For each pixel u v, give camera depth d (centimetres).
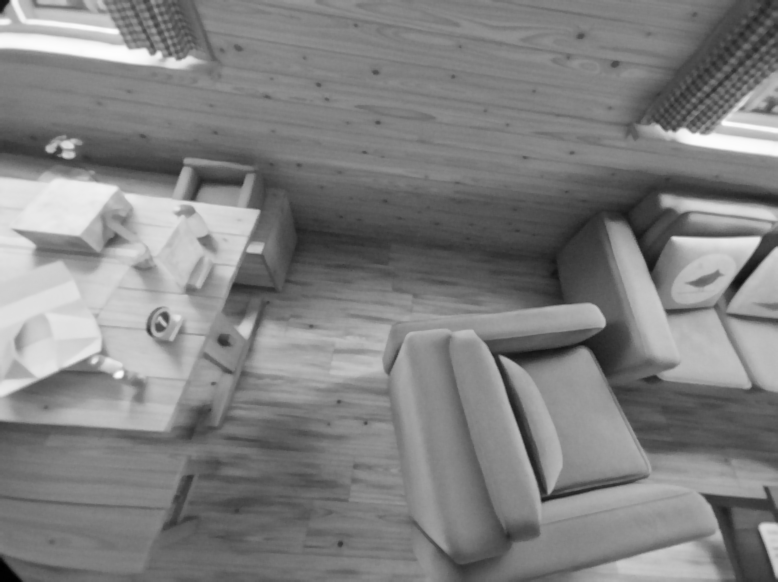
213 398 149.0
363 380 166.7
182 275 96.8
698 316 158.3
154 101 141.5
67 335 86.1
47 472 98.5
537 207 182.6
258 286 187.5
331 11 109.0
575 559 90.1
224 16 112.4
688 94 118.6
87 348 86.3
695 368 144.7
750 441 173.2
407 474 111.5
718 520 142.1
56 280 98.1
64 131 158.7
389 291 195.6
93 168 161.7
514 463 78.4
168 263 88.3
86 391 84.5
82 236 98.7
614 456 120.6
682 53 113.7
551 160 154.8
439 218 196.1
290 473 142.3
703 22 105.8
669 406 178.0
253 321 170.1
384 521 137.3
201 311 99.0
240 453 144.1
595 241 165.3
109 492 97.6
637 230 161.2
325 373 166.3
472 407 85.5
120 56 118.5
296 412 155.3
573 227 195.3
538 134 143.3
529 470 80.7
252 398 156.2
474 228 202.1
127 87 136.9
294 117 143.6
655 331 131.5
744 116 133.2
